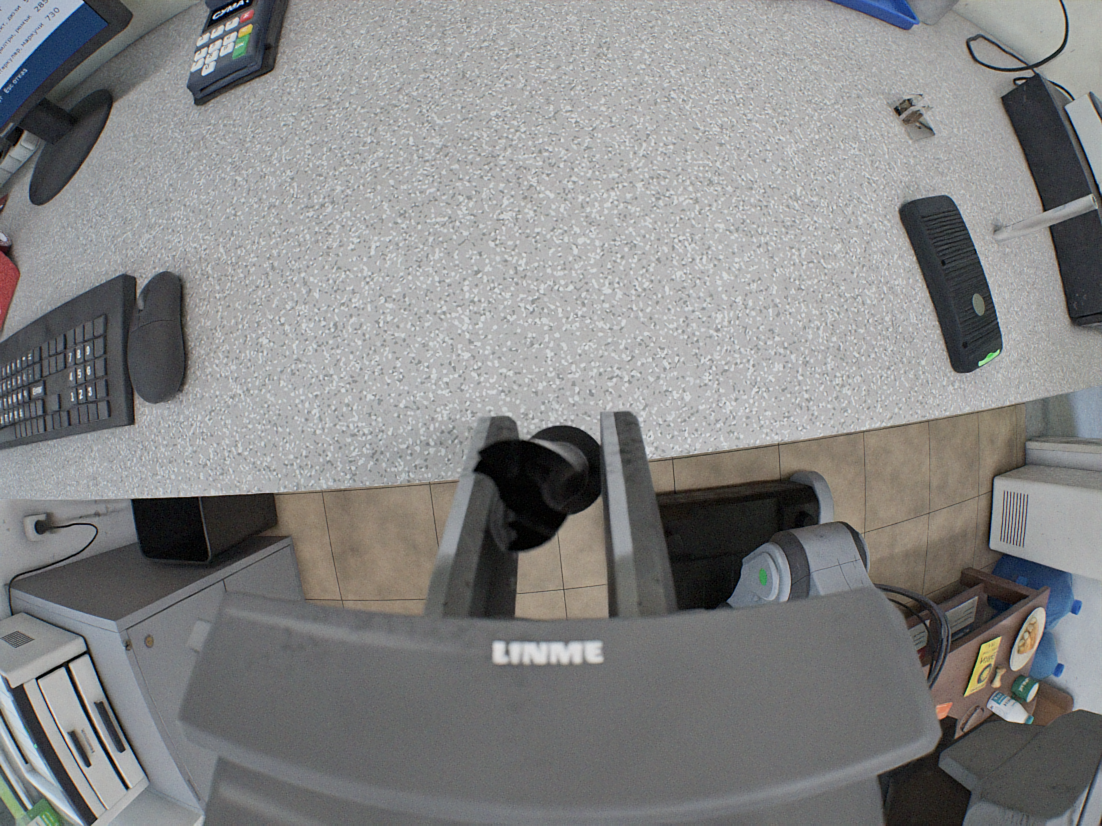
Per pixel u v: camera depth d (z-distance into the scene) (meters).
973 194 0.306
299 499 1.187
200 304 0.287
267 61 0.274
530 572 1.206
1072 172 0.236
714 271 0.298
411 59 0.291
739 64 0.298
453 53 0.291
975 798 0.171
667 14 0.296
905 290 0.303
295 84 0.288
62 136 0.257
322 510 1.189
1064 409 1.274
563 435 0.121
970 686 0.792
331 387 0.291
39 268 0.278
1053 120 0.231
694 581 1.047
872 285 0.302
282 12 0.276
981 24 0.304
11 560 0.514
